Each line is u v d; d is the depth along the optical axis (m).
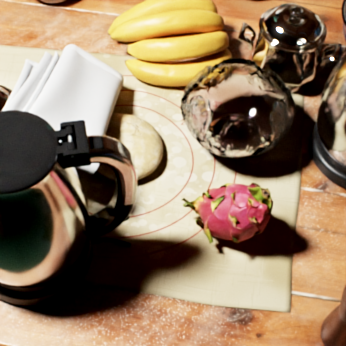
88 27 1.166
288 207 0.964
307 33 1.001
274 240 0.933
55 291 0.859
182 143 1.024
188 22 1.052
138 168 0.964
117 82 1.025
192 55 1.049
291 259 0.916
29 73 0.981
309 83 1.101
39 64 0.992
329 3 1.214
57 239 0.778
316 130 1.016
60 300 0.877
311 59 1.025
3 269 0.791
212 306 0.877
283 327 0.862
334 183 0.990
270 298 0.883
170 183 0.983
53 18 1.177
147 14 1.079
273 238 0.935
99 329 0.856
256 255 0.919
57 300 0.877
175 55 1.046
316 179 0.993
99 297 0.881
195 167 1.000
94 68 1.023
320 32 1.016
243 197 0.865
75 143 0.751
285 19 1.011
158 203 0.964
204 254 0.918
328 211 0.962
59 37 1.151
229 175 0.993
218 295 0.884
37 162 0.721
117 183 0.805
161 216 0.951
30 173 0.714
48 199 0.744
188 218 0.950
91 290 0.886
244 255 0.919
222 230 0.885
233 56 1.132
